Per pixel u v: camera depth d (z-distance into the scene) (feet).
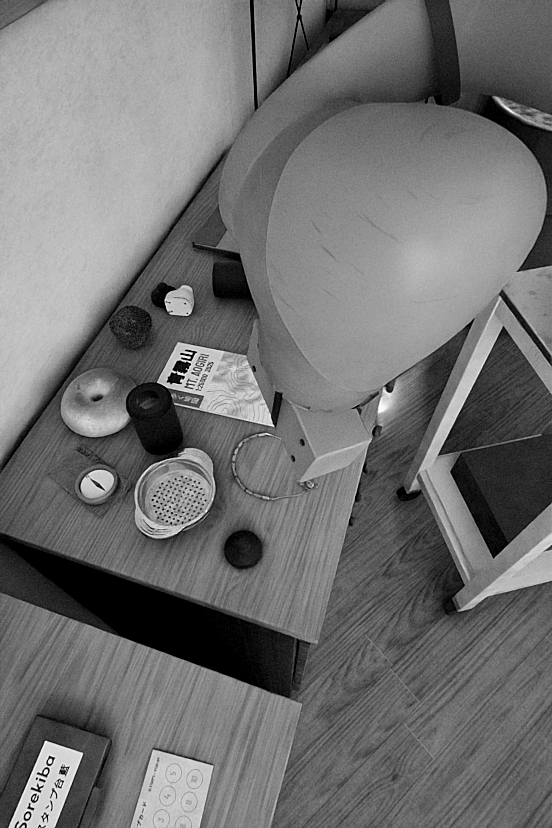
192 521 1.865
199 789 1.371
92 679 1.541
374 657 4.237
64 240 2.225
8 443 2.204
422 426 5.541
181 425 2.229
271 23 3.869
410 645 4.280
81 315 2.480
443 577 4.596
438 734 3.909
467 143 0.647
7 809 1.323
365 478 5.202
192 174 3.238
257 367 1.503
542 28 0.727
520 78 0.821
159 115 2.702
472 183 0.631
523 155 0.676
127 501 2.026
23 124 1.853
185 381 2.349
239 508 1.991
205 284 2.760
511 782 3.721
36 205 2.014
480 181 0.633
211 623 2.248
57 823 1.302
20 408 2.222
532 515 3.795
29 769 1.371
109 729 1.463
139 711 1.487
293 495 2.010
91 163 2.270
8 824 1.305
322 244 0.709
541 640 4.264
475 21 0.768
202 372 2.376
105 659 1.572
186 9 2.697
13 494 2.063
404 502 5.033
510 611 4.406
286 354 0.984
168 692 1.513
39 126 1.928
